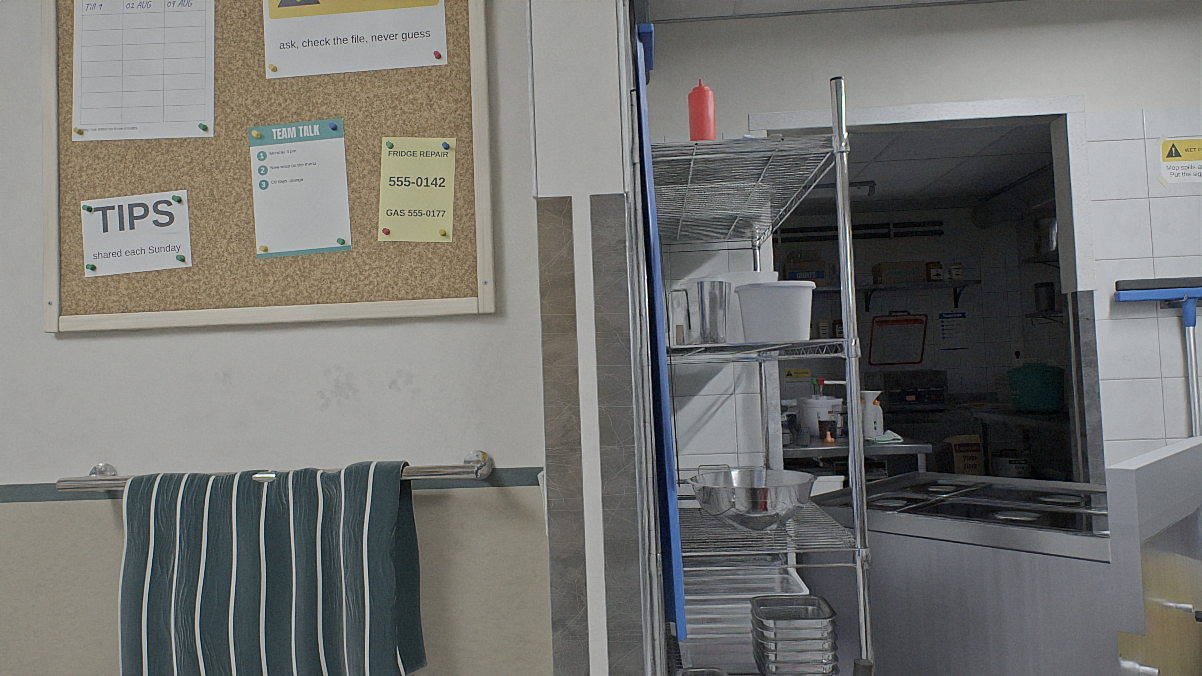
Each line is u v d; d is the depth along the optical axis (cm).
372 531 96.5
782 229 642.9
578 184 90.6
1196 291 255.0
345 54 106.9
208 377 107.6
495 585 104.2
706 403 269.2
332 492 98.9
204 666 97.2
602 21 91.2
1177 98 264.4
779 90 272.2
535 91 91.3
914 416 567.6
